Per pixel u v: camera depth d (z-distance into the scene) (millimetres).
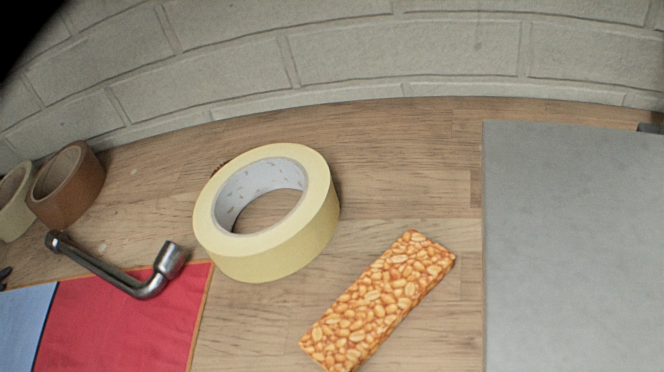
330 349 314
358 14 327
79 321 343
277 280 350
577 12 321
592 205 254
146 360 328
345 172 386
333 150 397
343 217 369
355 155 393
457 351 328
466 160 389
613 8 312
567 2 312
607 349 224
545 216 251
